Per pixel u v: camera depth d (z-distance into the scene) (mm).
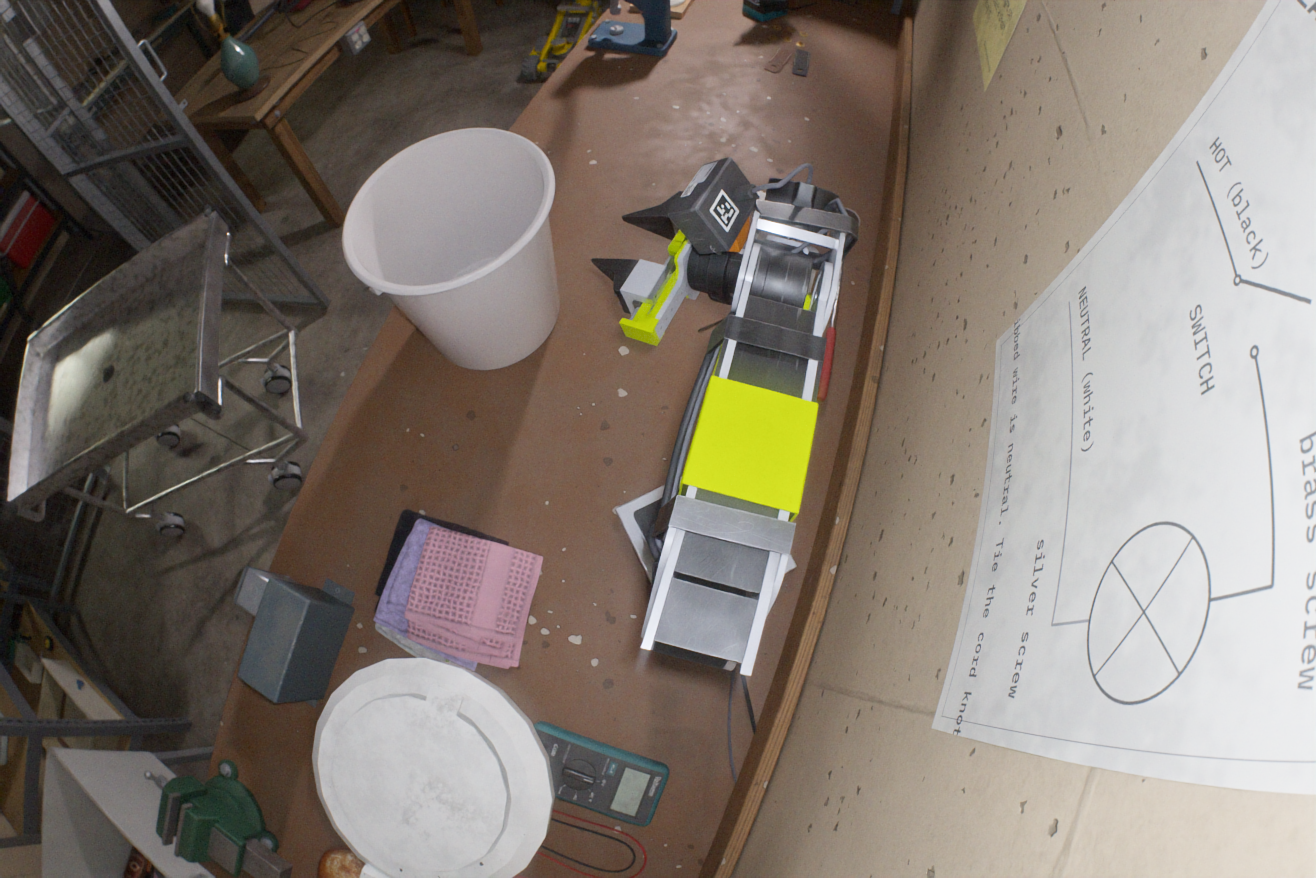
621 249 924
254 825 576
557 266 914
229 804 568
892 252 810
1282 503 98
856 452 698
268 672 571
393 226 737
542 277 733
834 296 388
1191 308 162
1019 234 372
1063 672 191
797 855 389
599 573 741
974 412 396
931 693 311
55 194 2105
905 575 437
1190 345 161
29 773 674
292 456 1760
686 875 590
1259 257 119
